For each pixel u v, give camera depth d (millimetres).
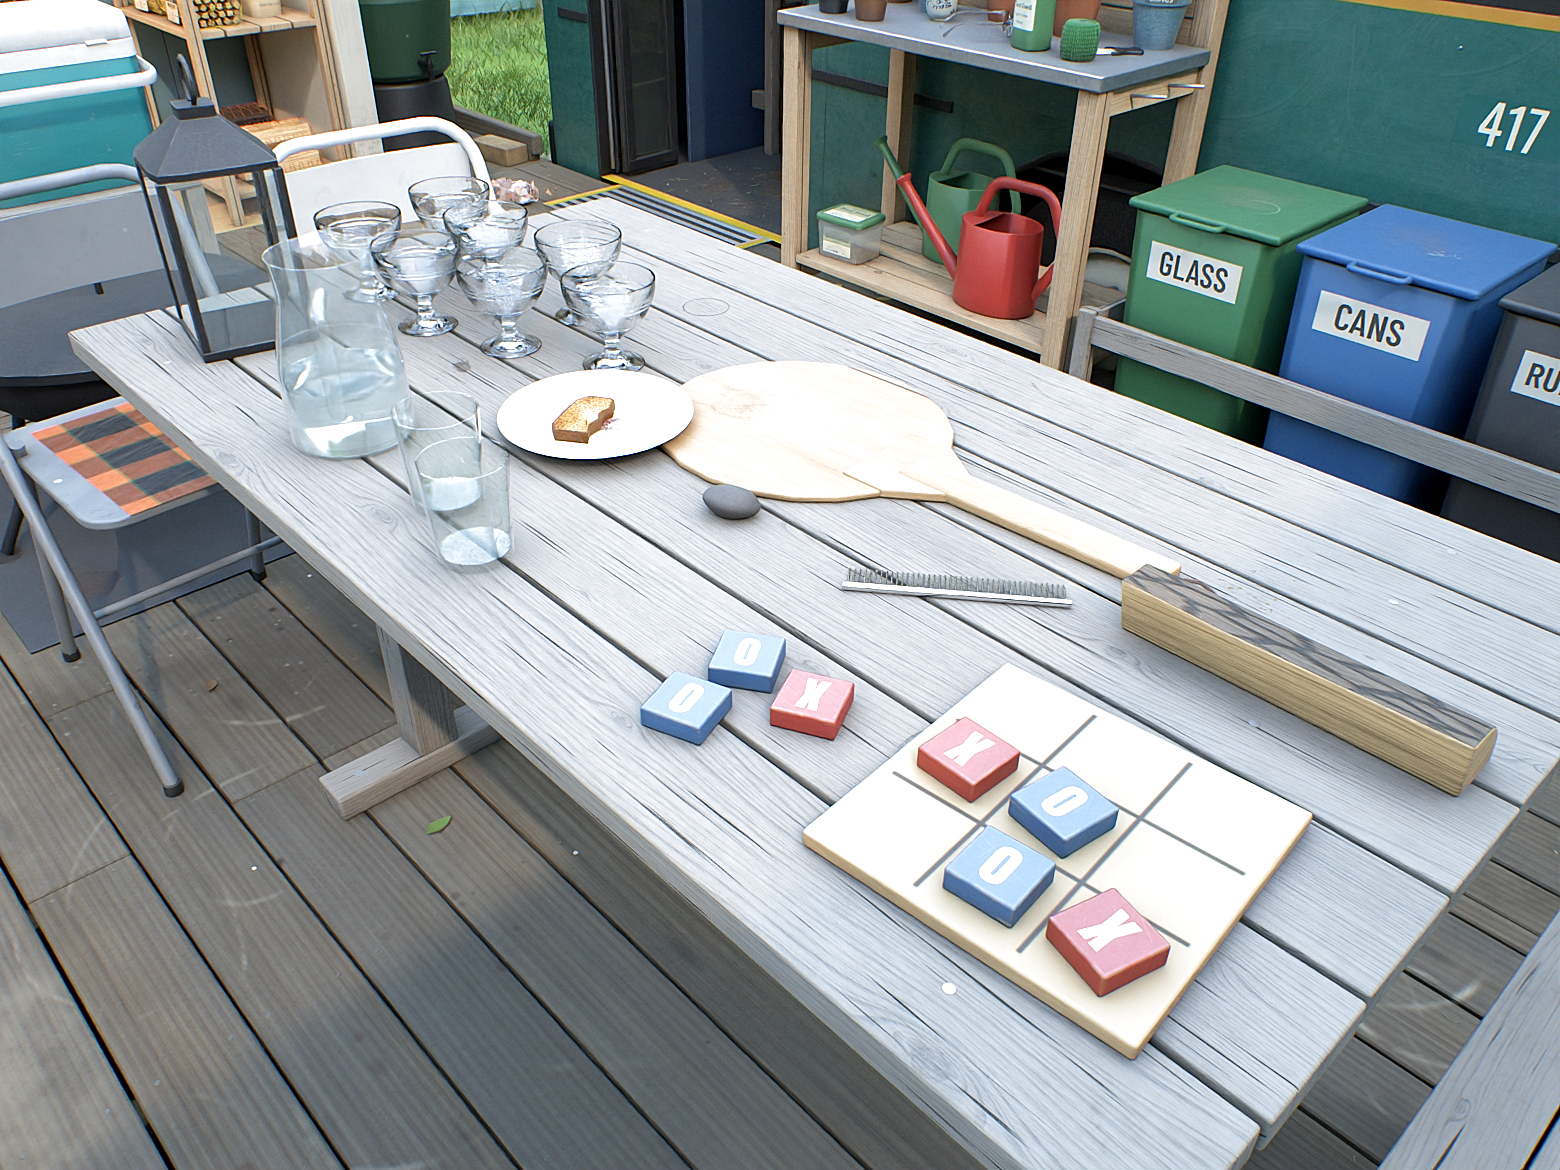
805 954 726
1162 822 799
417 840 1799
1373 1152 1416
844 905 757
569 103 4468
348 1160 1395
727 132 4722
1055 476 1201
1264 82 2620
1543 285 2082
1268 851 779
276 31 4227
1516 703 925
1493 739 836
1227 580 1055
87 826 1815
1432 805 834
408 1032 1536
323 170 2034
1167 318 2520
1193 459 1233
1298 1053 675
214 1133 1420
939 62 3212
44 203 2555
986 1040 679
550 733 884
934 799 814
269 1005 1563
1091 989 691
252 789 1882
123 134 2606
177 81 4301
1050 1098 651
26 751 1946
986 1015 693
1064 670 951
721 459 1205
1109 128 2928
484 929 1666
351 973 1605
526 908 1697
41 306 2206
